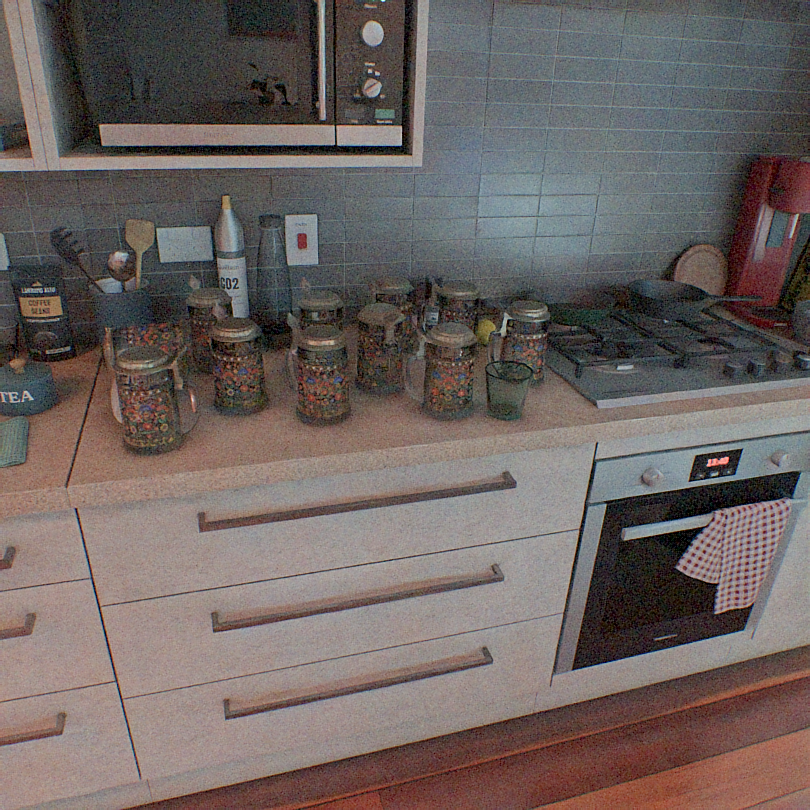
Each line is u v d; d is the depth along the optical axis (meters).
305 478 1.126
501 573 1.351
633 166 1.706
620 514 1.405
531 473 1.294
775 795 1.543
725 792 1.548
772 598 1.717
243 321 1.211
